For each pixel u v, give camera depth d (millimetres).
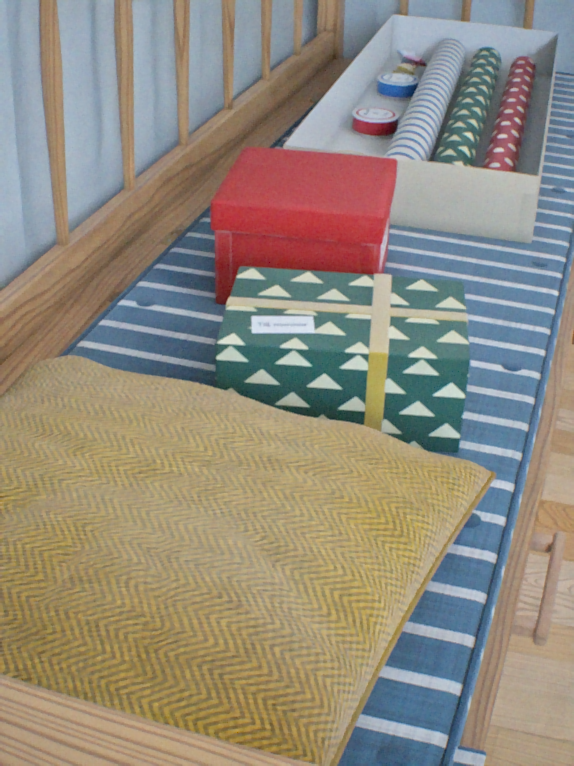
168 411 763
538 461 948
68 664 564
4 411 760
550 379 1067
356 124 1557
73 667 562
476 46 1889
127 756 400
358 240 1042
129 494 669
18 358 1086
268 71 1741
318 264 1067
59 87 1093
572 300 1214
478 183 1234
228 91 1591
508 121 1499
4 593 596
